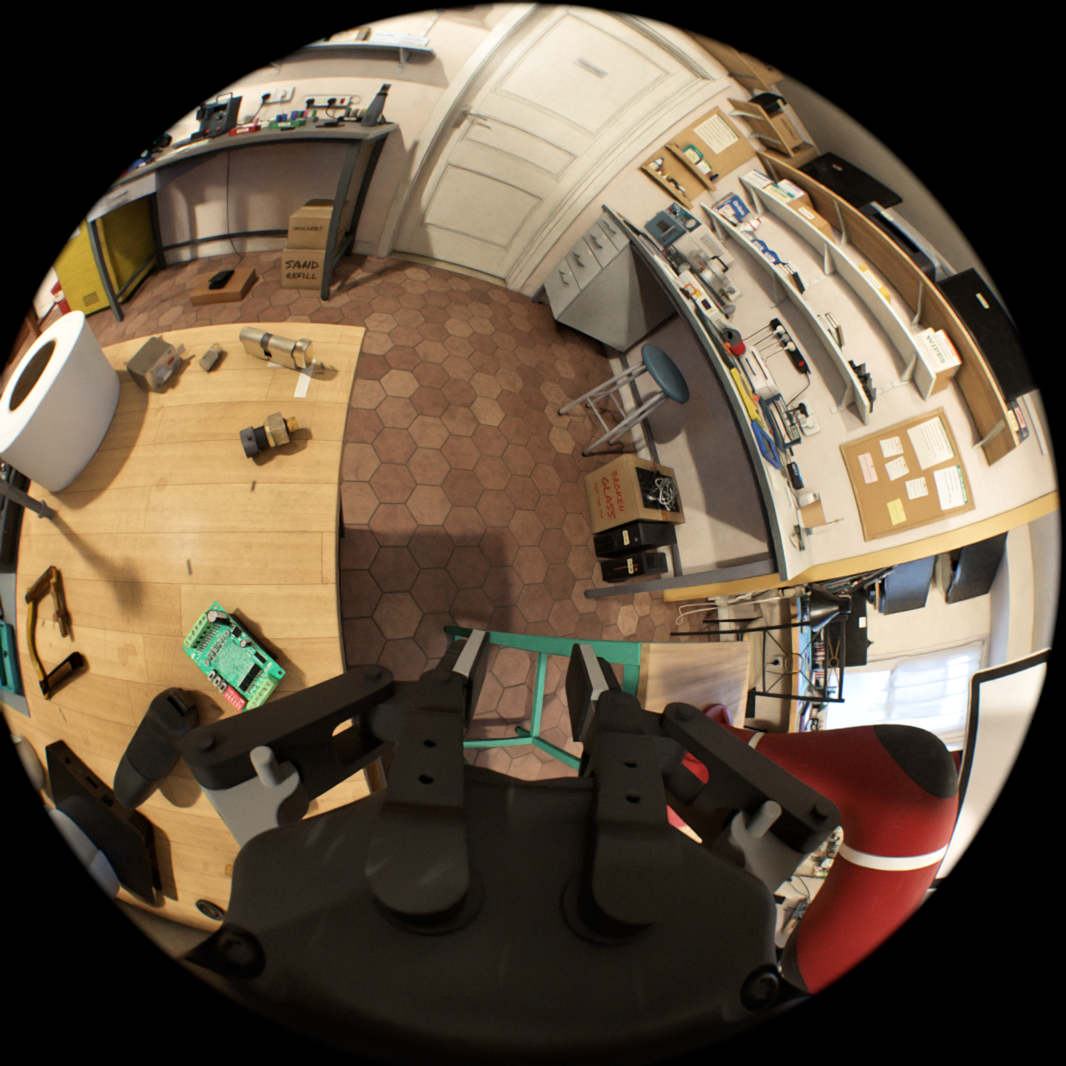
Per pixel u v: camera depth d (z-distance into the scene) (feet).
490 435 4.232
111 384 0.264
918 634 2.113
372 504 3.235
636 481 4.103
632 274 3.699
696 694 1.137
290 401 0.698
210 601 0.506
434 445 3.767
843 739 0.515
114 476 0.339
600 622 4.516
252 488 0.615
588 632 4.362
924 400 1.149
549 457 4.696
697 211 2.869
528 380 4.881
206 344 0.532
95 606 0.259
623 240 3.110
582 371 5.753
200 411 0.533
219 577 0.532
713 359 2.387
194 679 0.431
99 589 0.279
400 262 4.098
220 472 0.566
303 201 2.043
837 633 3.653
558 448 4.841
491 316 4.859
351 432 3.241
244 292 2.422
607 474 4.472
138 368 0.322
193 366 0.509
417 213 3.306
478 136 1.826
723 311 2.792
